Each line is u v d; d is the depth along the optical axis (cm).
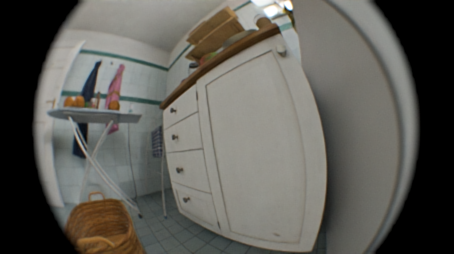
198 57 95.4
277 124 26.2
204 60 41.2
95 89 63.5
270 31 23.8
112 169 73.4
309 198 19.1
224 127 36.3
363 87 6.7
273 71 26.7
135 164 99.7
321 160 18.7
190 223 53.4
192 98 47.6
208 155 40.4
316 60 22.2
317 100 38.3
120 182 76.8
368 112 6.7
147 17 79.3
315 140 20.1
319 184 18.2
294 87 23.2
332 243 9.2
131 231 15.8
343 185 16.4
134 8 51.9
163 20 97.9
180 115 53.5
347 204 11.2
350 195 11.1
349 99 12.1
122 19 56.1
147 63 131.0
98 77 65.2
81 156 40.3
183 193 53.7
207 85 42.8
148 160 115.4
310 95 20.8
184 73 124.4
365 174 7.2
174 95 55.5
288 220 21.3
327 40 11.0
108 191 59.8
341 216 12.1
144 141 116.8
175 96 56.9
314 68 27.2
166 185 124.9
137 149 106.7
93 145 59.0
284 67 24.4
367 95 6.2
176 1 73.1
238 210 31.7
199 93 44.7
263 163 28.0
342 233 7.4
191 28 131.7
